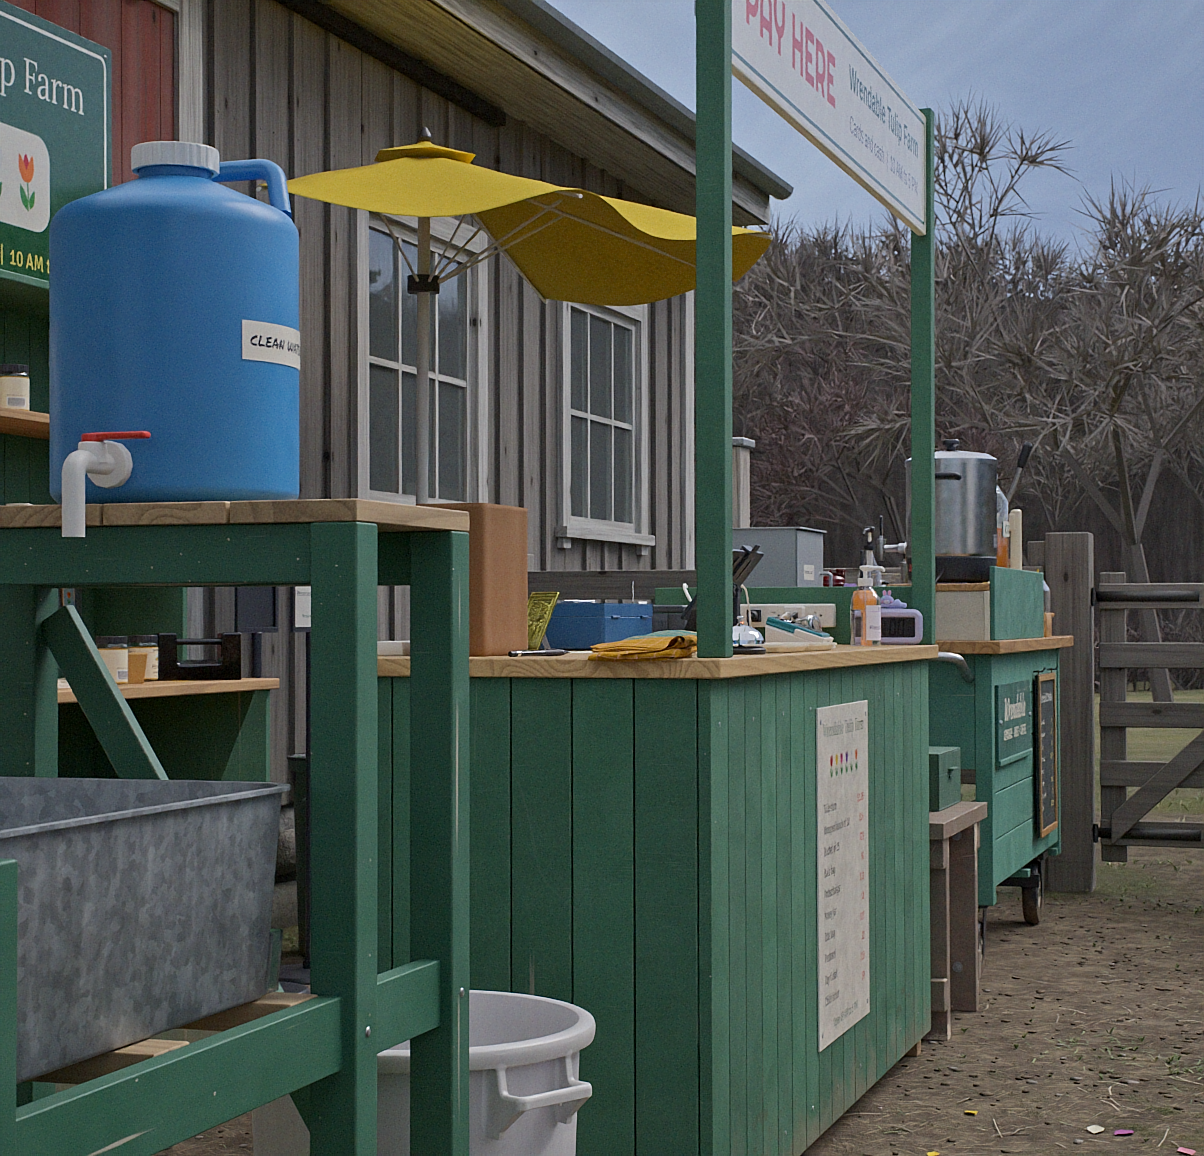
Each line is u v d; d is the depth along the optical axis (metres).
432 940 2.385
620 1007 3.348
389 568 2.421
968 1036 5.169
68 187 5.768
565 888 3.378
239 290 2.292
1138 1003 5.620
